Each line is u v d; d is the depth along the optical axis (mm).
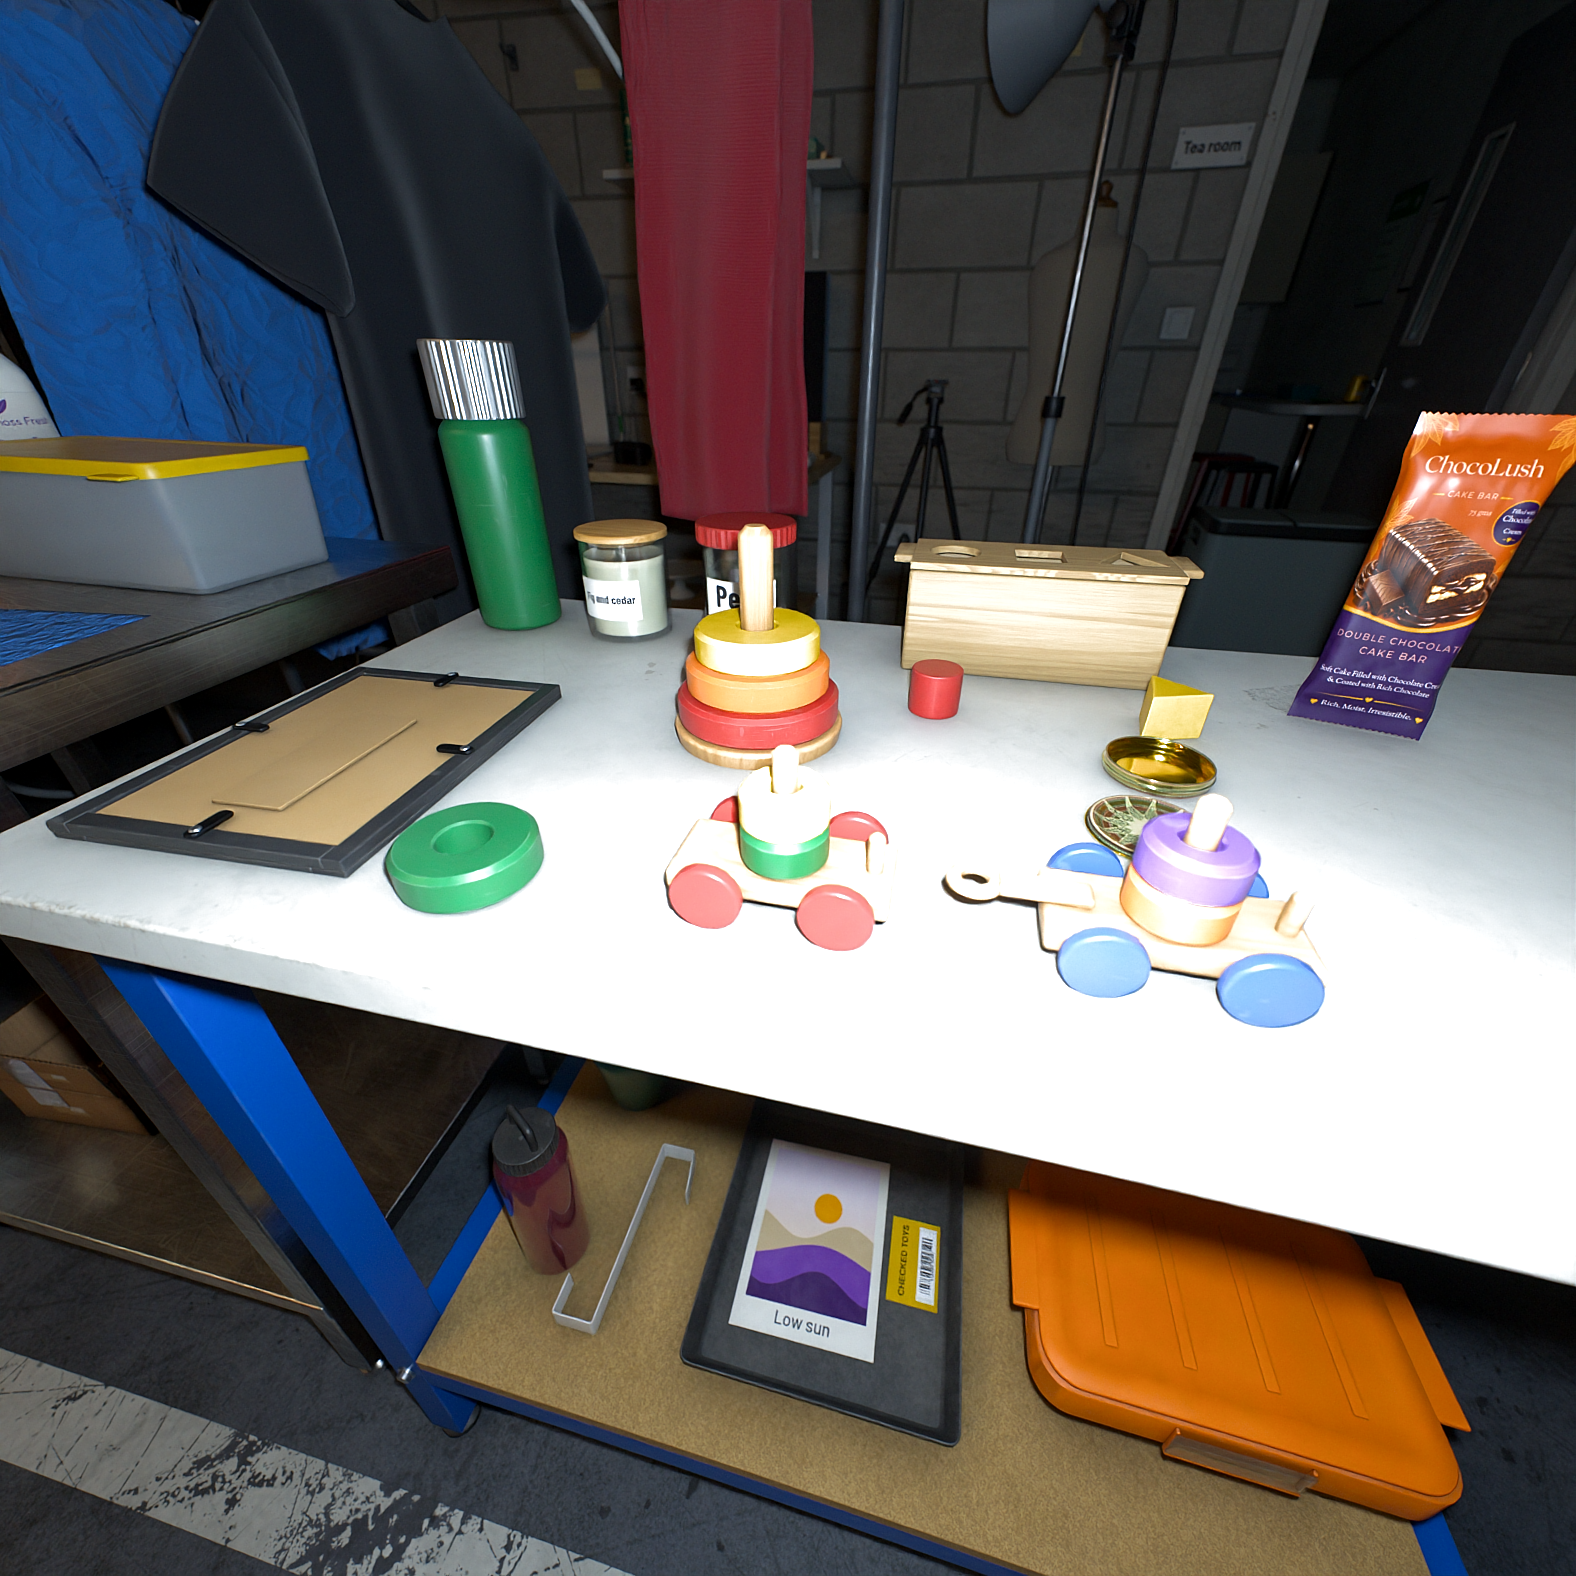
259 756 431
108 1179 857
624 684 556
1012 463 2569
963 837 377
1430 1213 220
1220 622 2386
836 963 296
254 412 943
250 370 930
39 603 562
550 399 1076
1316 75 4062
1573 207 2056
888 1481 614
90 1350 875
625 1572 715
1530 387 2170
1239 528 2229
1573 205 2058
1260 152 2017
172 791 395
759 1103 897
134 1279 940
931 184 2227
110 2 758
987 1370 680
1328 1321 589
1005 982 288
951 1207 801
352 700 503
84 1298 922
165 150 608
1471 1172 223
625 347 2676
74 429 773
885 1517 595
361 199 719
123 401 805
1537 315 2144
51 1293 928
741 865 316
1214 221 2119
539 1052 1124
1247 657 615
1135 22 1156
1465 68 3003
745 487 911
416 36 774
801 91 761
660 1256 763
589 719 500
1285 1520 598
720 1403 658
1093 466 2514
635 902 329
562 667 586
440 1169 1063
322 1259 590
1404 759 455
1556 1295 937
